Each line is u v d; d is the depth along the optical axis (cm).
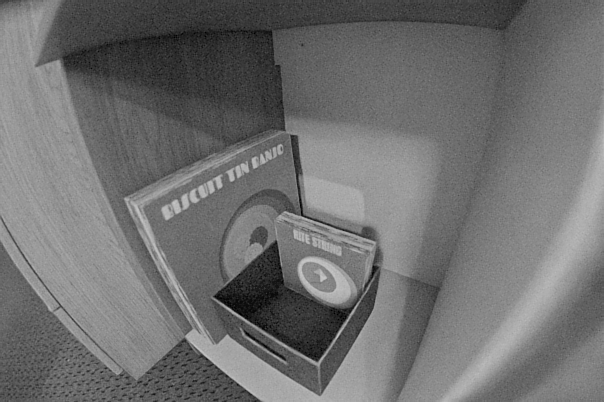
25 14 15.7
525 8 11.9
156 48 29.0
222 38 37.1
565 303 5.2
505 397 6.1
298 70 48.9
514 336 6.6
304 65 47.6
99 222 34.4
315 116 52.2
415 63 35.5
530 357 5.9
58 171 27.2
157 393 43.2
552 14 6.5
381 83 41.7
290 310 52.4
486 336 8.3
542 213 6.6
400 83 40.0
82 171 30.4
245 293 47.9
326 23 38.6
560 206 5.3
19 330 48.0
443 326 22.4
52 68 22.2
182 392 44.2
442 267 52.5
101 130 26.5
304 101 51.8
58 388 38.0
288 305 53.5
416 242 53.3
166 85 32.3
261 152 46.2
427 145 42.7
